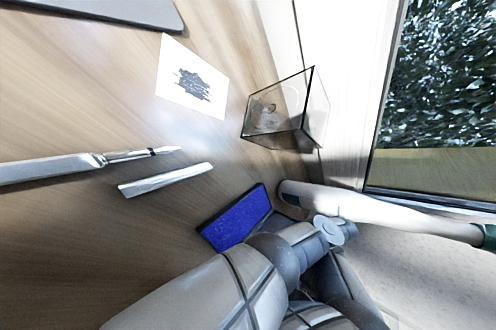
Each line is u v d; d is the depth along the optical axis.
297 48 0.162
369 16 0.109
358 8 0.109
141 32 0.079
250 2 0.138
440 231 0.132
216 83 0.120
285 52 0.171
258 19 0.150
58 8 0.057
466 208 0.225
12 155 0.055
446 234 0.130
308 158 0.311
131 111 0.080
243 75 0.144
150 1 0.078
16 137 0.055
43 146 0.060
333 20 0.120
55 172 0.057
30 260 0.061
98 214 0.075
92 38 0.066
